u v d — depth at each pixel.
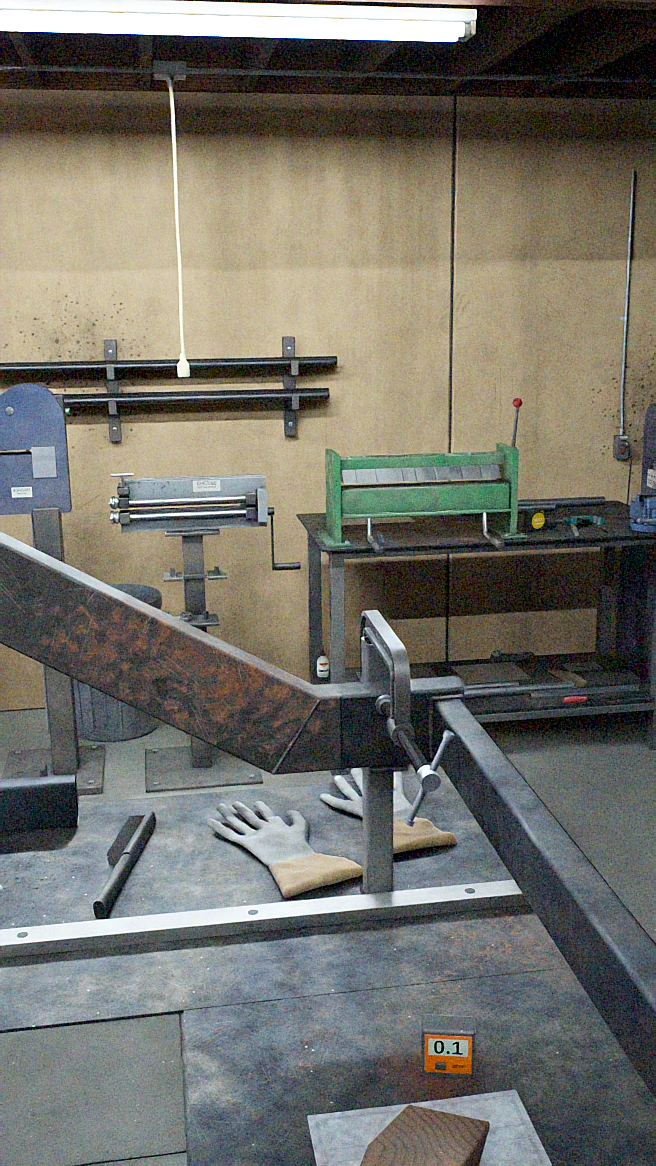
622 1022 0.888
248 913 1.511
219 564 5.059
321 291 4.842
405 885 1.615
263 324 4.836
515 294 4.982
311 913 1.510
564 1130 1.141
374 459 4.183
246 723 1.421
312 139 4.687
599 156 4.897
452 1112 1.162
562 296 5.019
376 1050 1.265
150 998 1.364
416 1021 1.314
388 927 1.509
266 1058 1.254
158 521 4.176
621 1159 1.102
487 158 4.821
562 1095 1.190
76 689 4.670
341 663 4.255
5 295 4.638
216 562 5.054
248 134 4.641
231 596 5.104
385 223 4.817
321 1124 1.148
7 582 1.329
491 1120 1.150
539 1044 1.271
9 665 5.014
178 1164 2.417
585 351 5.097
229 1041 1.283
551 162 4.869
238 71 3.569
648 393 5.194
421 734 1.464
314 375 4.924
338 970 1.415
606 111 4.855
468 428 5.095
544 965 1.420
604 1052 1.257
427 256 4.880
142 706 1.393
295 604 5.162
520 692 4.551
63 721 4.267
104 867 1.677
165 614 1.410
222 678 1.401
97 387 4.787
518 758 4.494
